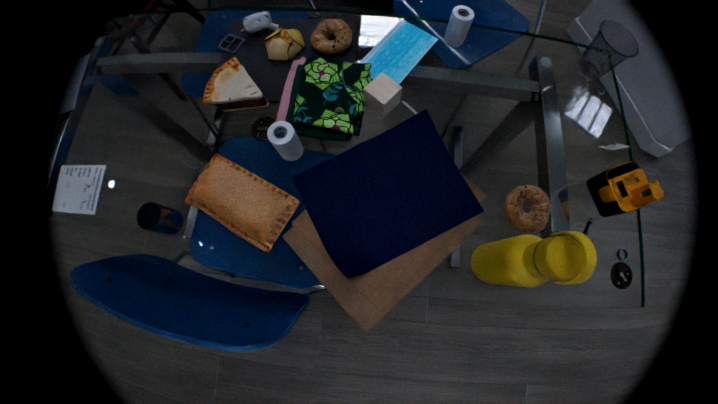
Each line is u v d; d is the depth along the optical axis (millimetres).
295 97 529
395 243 483
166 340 1105
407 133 526
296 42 565
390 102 515
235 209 471
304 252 480
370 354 1114
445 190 507
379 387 1083
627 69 1283
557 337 1134
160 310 421
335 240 482
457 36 562
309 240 482
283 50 556
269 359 1101
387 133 532
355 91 543
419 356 1115
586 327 1144
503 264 362
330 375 1092
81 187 504
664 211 1280
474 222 497
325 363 1103
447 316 1155
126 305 401
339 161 521
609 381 1081
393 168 516
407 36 595
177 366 1080
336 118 520
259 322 444
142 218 445
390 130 531
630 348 1116
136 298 430
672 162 1352
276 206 477
